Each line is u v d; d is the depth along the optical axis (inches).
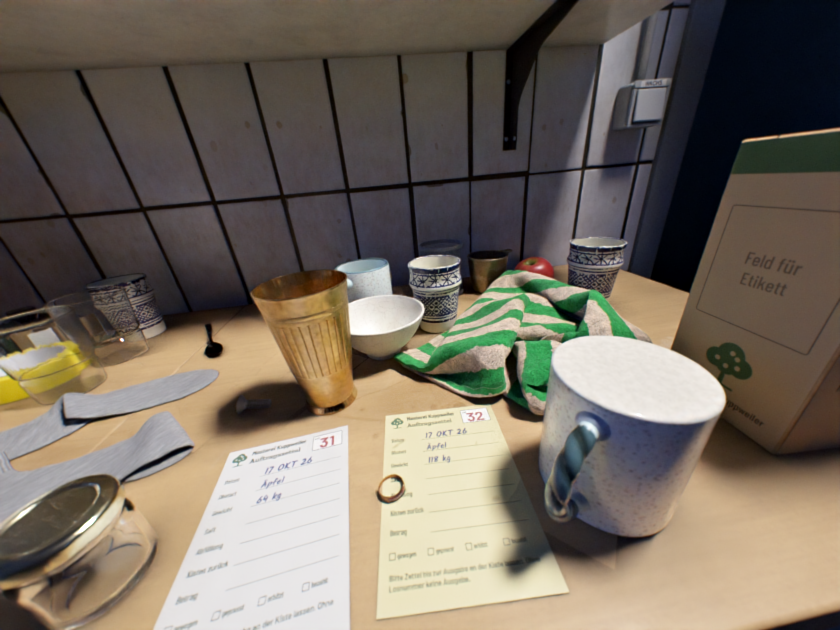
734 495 7.75
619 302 18.81
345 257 24.69
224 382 14.37
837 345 7.09
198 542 7.76
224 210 21.98
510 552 6.97
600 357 7.37
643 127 22.82
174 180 20.75
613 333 11.20
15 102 18.00
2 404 14.19
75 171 19.78
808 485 7.83
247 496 8.82
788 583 6.12
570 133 23.18
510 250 22.04
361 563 7.04
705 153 56.84
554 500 5.91
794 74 43.99
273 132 20.41
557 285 15.51
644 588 6.22
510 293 18.13
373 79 19.98
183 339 19.20
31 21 12.86
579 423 6.17
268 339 18.18
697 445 5.77
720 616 5.77
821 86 41.60
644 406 5.79
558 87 21.75
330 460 9.73
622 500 6.54
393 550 7.21
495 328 12.65
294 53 17.92
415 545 7.27
